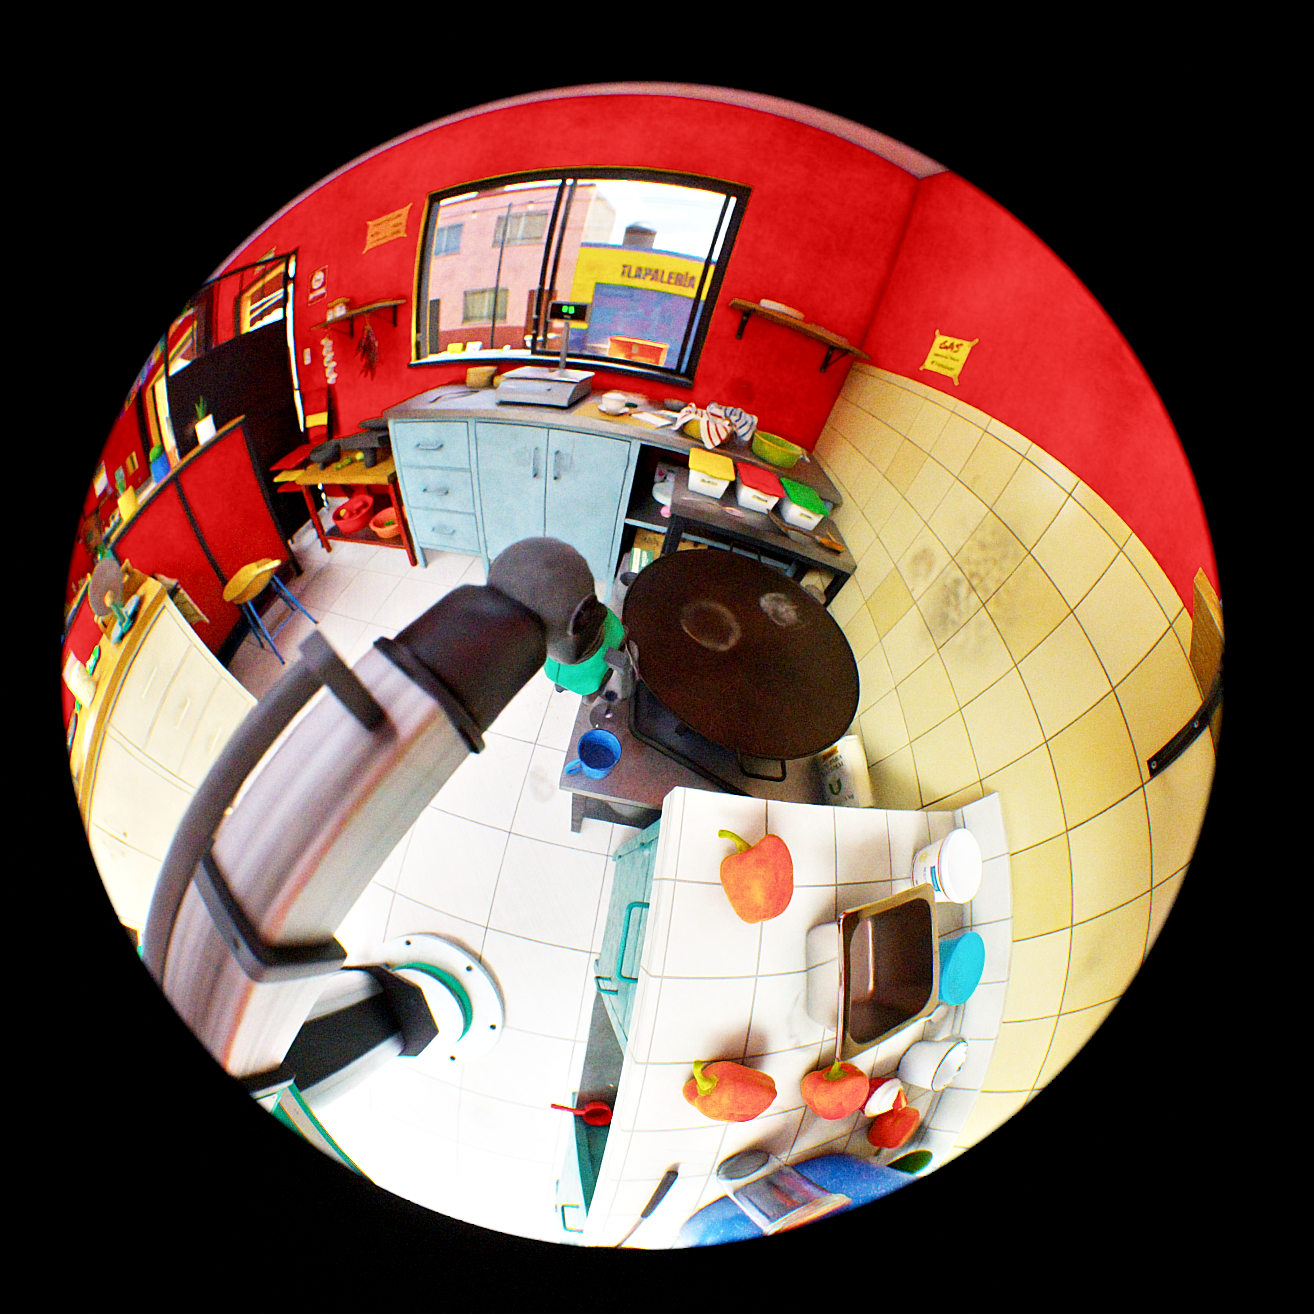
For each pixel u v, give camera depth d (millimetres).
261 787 87
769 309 757
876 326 758
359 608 1415
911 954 236
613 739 626
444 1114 321
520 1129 365
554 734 1294
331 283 525
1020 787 322
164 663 360
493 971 761
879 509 863
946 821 422
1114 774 141
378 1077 333
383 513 1566
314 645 87
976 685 474
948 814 431
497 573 193
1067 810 214
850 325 839
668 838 363
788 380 1138
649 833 595
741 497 959
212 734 608
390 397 1271
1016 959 175
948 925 310
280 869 72
